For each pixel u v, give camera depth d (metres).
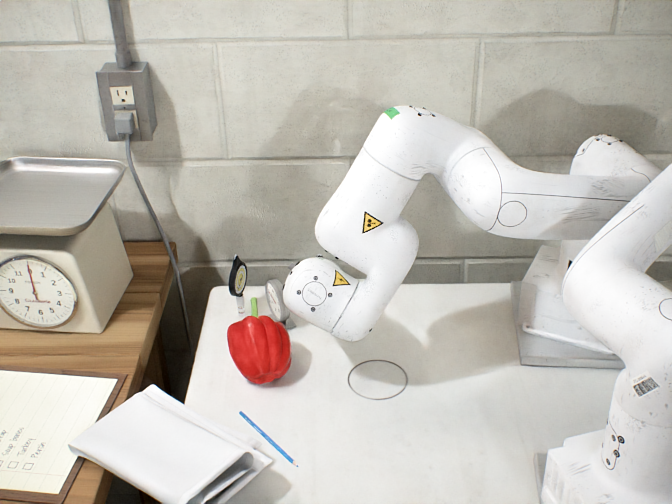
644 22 1.274
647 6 1.261
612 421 0.854
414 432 1.075
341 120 1.364
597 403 1.112
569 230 0.963
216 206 1.453
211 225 1.473
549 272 1.202
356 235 1.003
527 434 1.069
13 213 1.197
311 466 1.031
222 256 1.508
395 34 1.287
